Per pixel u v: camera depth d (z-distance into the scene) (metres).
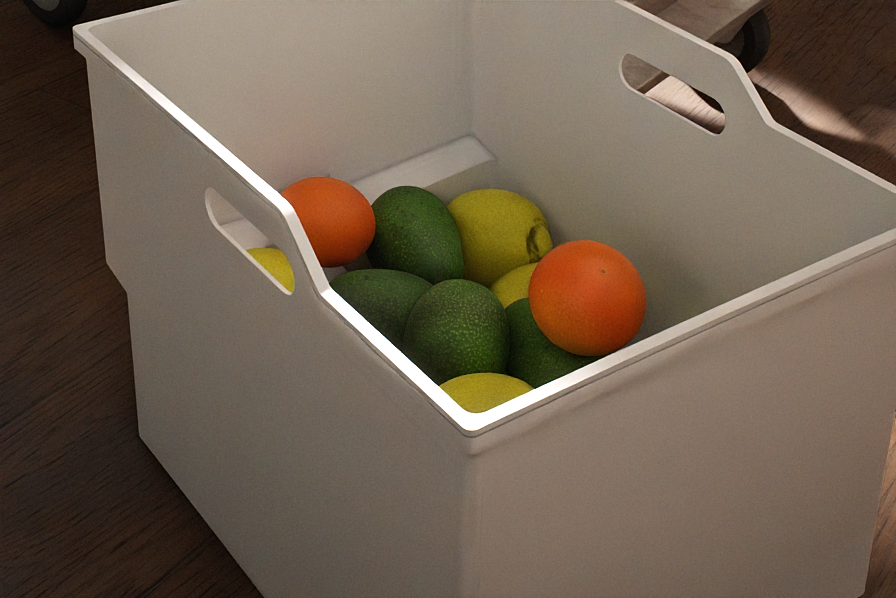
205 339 0.911
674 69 0.979
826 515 0.885
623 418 0.733
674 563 0.807
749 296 0.758
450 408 0.675
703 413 0.772
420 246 1.053
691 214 0.997
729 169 0.958
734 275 0.976
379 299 0.992
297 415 0.823
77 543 0.973
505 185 1.170
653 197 1.026
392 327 0.990
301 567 0.870
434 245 1.053
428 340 0.947
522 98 1.126
